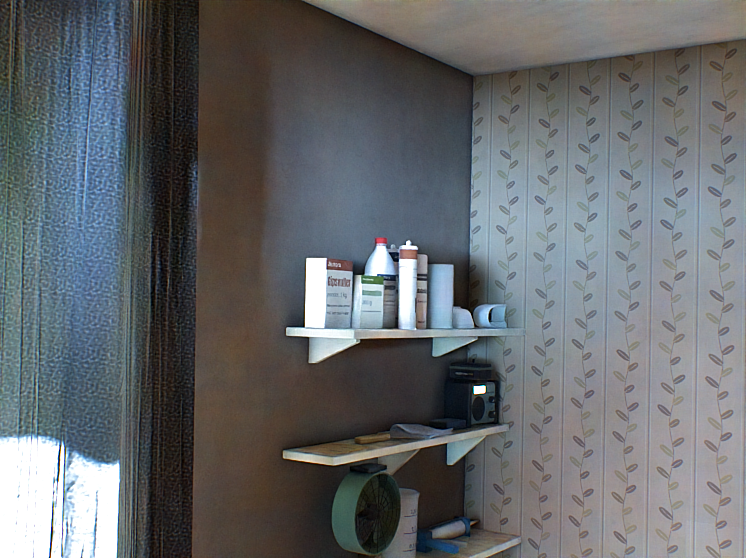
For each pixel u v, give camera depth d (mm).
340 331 2238
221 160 2152
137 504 1869
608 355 2810
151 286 1903
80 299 1687
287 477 2344
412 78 2807
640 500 2739
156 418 1904
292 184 2357
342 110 2526
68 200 1697
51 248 1685
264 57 2271
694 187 2686
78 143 1698
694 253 2678
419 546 2717
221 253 2153
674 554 2677
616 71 2831
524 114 2999
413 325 2472
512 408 2982
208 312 2120
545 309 2932
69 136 1700
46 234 1679
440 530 2791
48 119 1680
